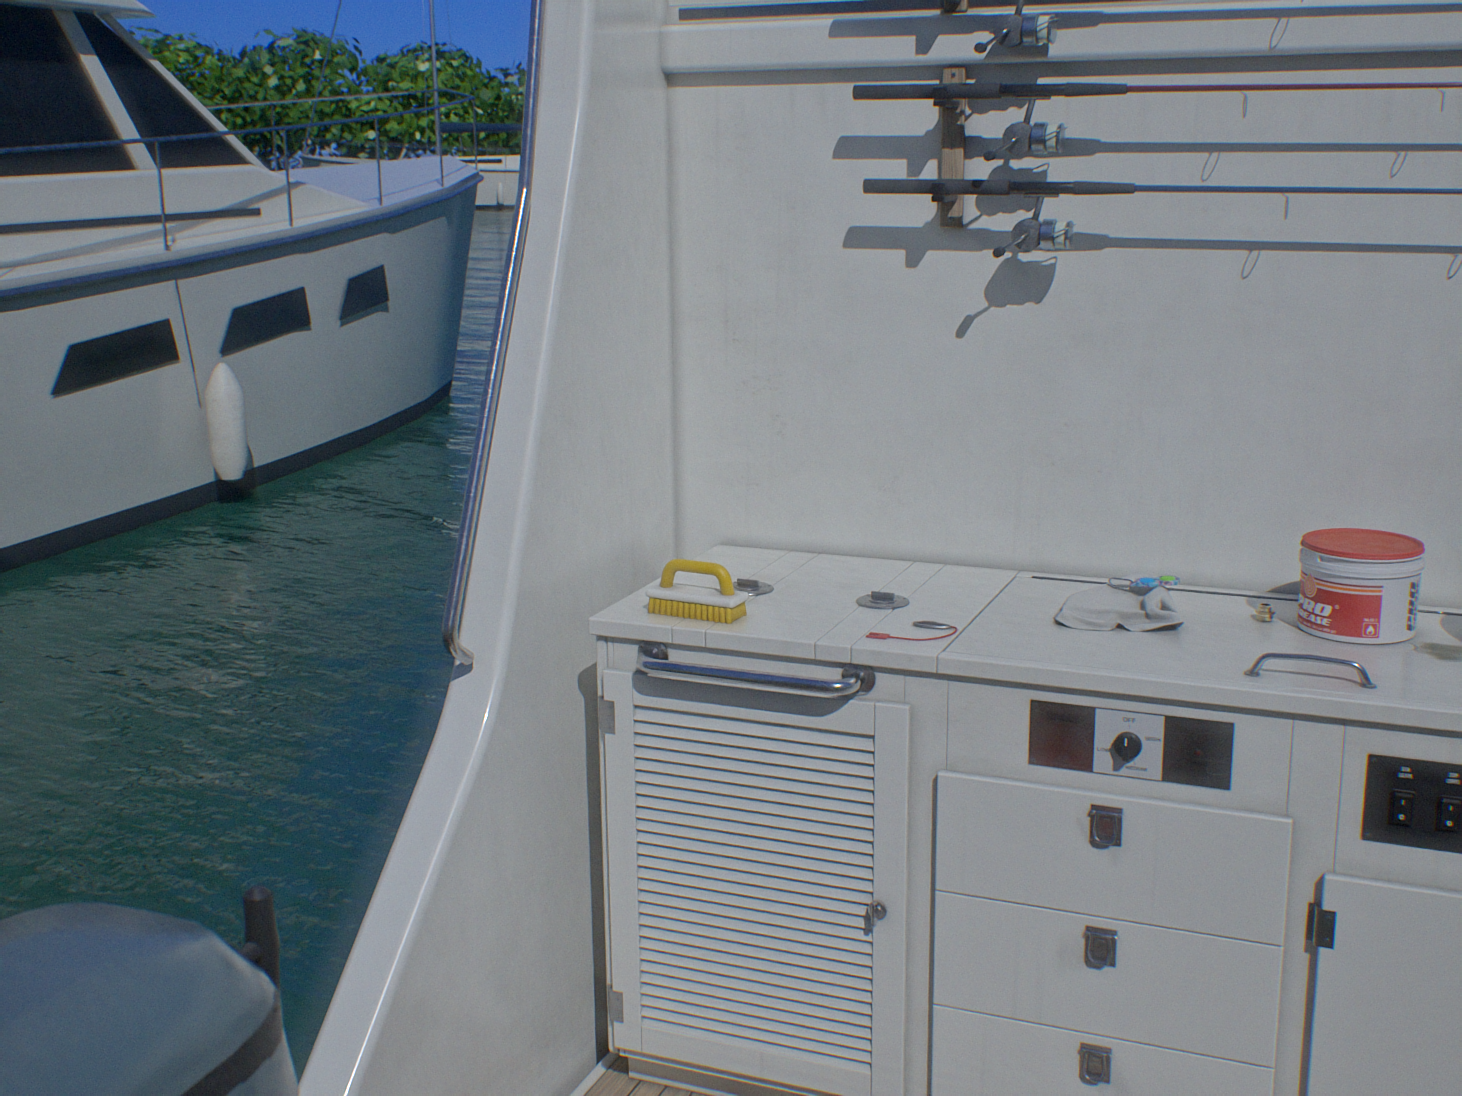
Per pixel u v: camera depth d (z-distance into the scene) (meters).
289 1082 1.102
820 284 3.113
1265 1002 2.495
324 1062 2.471
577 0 2.848
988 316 3.004
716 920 2.844
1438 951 2.379
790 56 3.008
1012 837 2.594
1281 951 2.469
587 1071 3.164
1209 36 2.730
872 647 2.625
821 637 2.689
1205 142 2.797
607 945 2.961
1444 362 2.729
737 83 3.089
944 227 2.983
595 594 3.033
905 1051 2.769
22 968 1.026
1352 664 2.408
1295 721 2.404
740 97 3.093
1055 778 2.565
